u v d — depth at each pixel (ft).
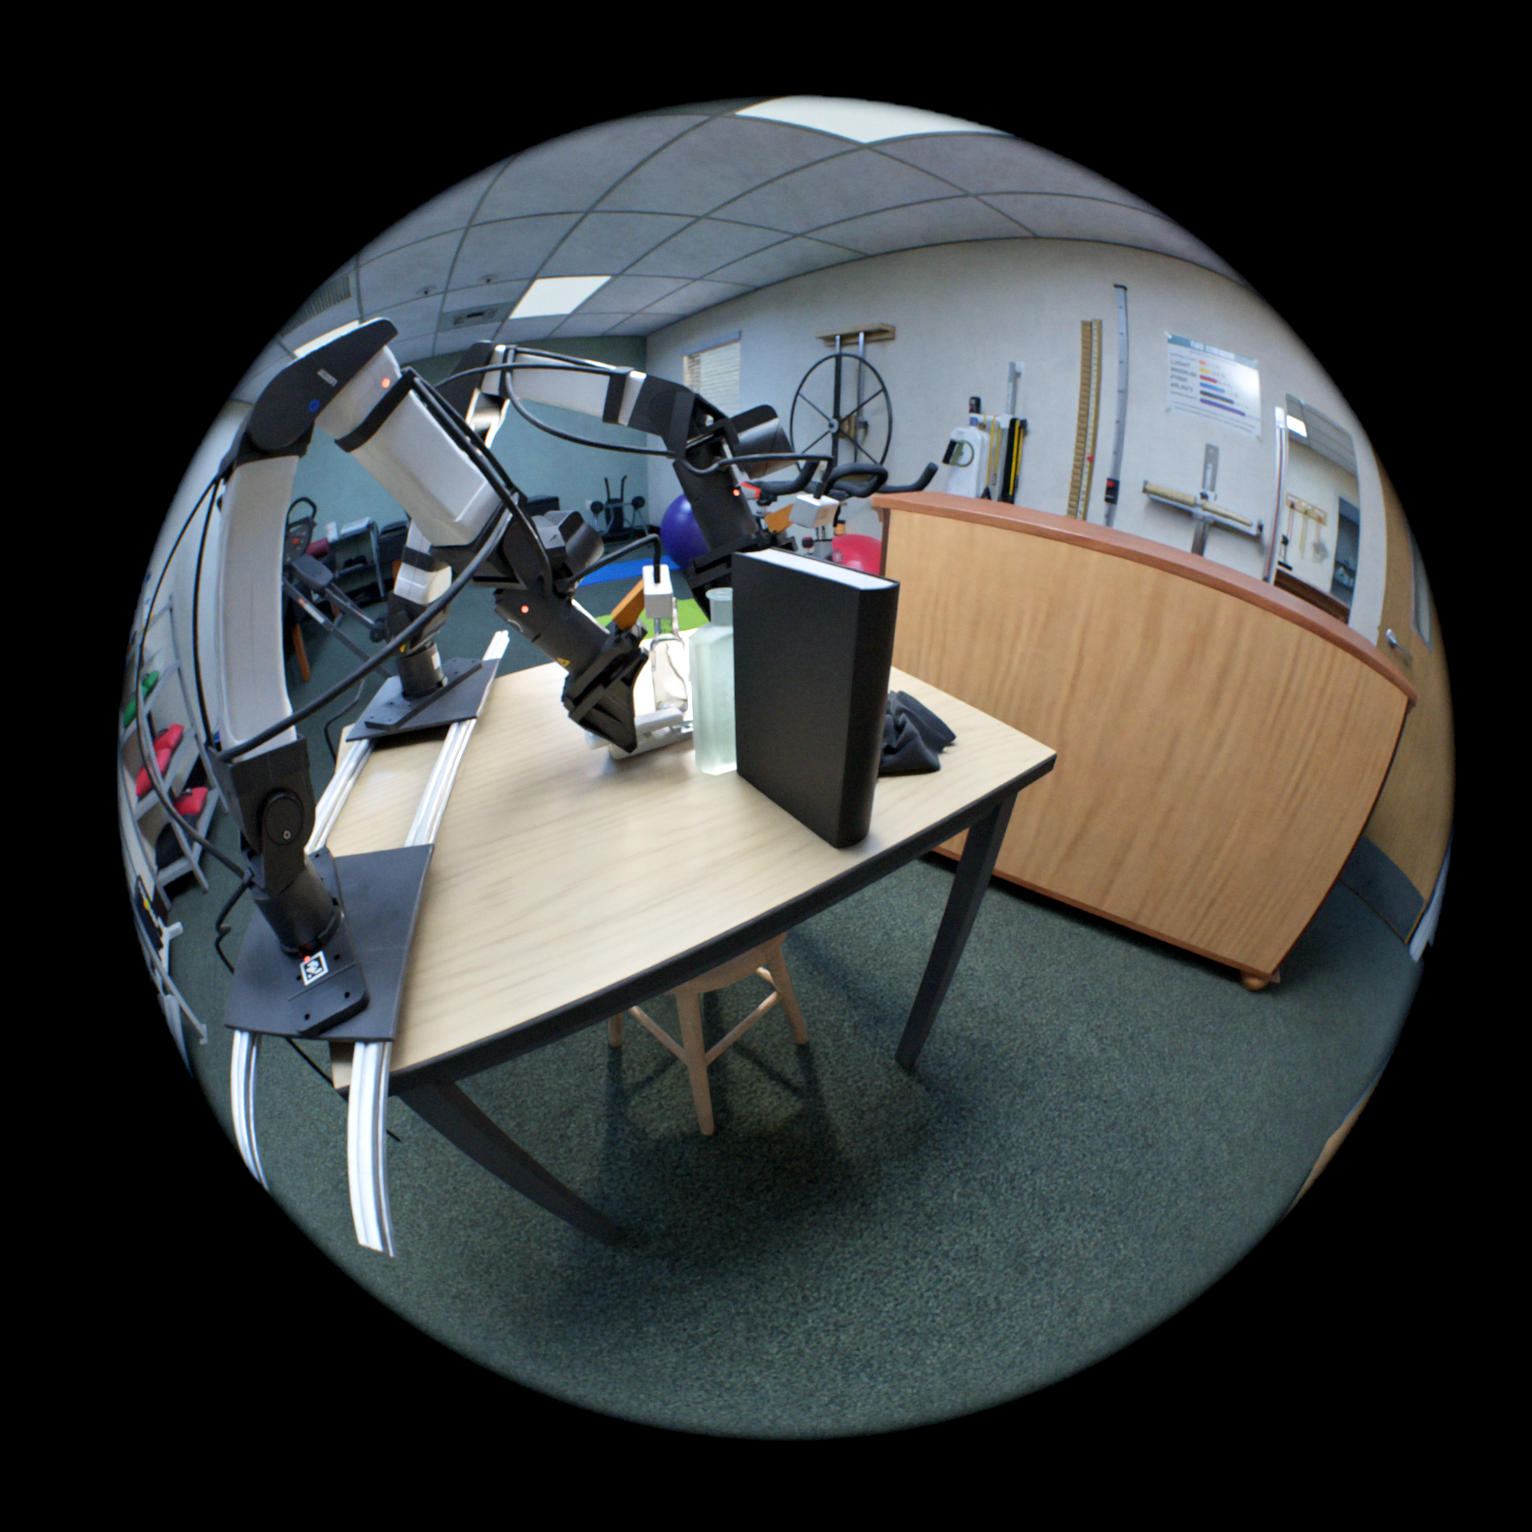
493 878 1.372
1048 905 4.629
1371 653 2.074
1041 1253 2.103
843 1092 3.216
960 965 4.103
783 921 1.389
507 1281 1.821
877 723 1.359
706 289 10.300
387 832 1.491
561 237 5.533
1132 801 3.615
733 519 1.678
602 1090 3.125
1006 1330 1.643
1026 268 5.538
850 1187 2.651
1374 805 2.263
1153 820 3.566
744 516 1.695
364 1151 0.618
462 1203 2.219
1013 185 3.258
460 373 1.208
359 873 1.211
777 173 4.057
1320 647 2.283
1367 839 4.004
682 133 2.483
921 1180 2.666
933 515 3.547
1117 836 3.799
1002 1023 3.627
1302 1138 1.975
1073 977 3.935
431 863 1.396
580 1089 3.109
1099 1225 2.171
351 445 0.800
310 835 0.906
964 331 7.118
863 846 1.549
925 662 4.123
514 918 1.262
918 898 4.730
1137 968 3.945
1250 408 4.001
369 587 14.222
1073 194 2.807
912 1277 2.107
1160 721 3.252
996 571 3.488
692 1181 2.654
